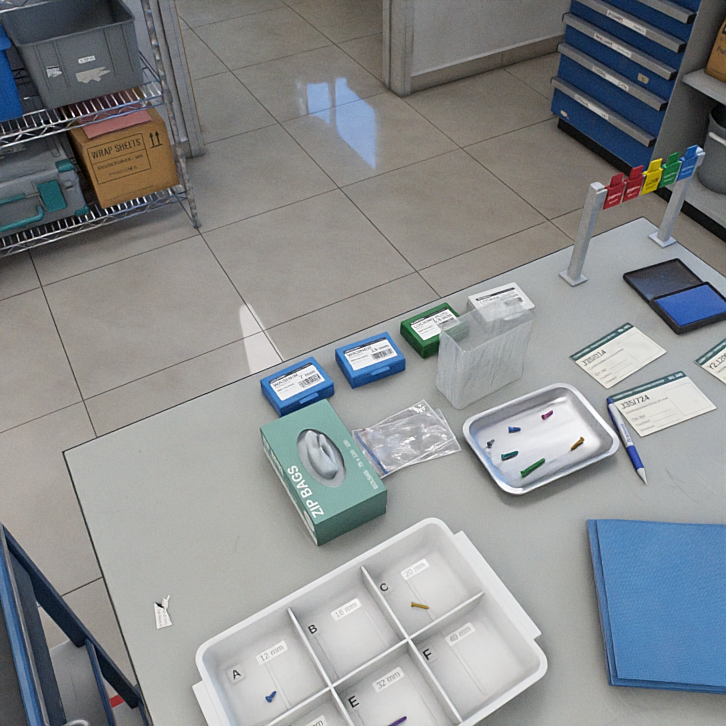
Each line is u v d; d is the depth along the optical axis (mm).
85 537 1882
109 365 2294
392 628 776
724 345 1056
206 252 2670
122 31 2231
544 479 882
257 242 2705
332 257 2639
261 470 924
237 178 2995
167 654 767
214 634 781
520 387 1011
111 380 2251
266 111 3368
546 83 3513
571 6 2816
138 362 2301
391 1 3183
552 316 1106
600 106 2861
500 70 3611
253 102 3428
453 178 2971
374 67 3653
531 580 817
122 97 2568
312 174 3006
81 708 1125
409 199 2876
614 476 909
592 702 727
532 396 971
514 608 750
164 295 2514
